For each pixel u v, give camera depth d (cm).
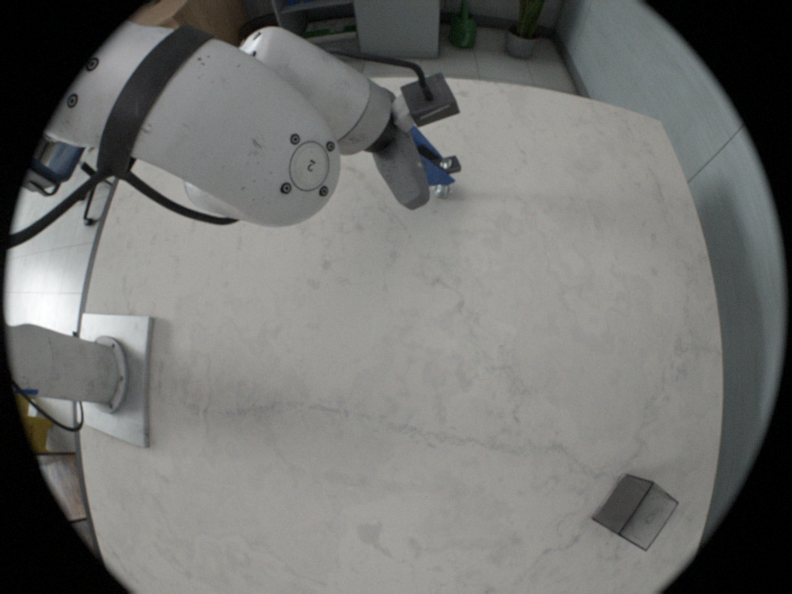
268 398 41.9
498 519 37.1
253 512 38.2
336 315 44.1
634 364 40.7
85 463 39.4
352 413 41.2
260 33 17.8
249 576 35.5
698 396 38.5
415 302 44.0
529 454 38.9
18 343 20.4
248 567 36.0
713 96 53.2
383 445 40.1
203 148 13.3
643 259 44.2
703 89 56.6
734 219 58.7
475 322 43.2
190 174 13.8
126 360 42.1
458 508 37.8
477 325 43.1
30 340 23.0
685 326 41.3
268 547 36.9
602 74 119.3
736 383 57.3
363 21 131.8
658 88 81.1
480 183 47.7
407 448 39.9
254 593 34.7
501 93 52.2
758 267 50.2
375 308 44.1
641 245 44.7
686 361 40.1
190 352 43.7
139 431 39.6
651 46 74.5
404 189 31.7
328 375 42.4
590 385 40.5
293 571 35.9
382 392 41.6
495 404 40.7
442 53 159.5
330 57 21.8
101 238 49.6
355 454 40.0
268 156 15.9
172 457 40.1
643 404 39.2
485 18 159.8
